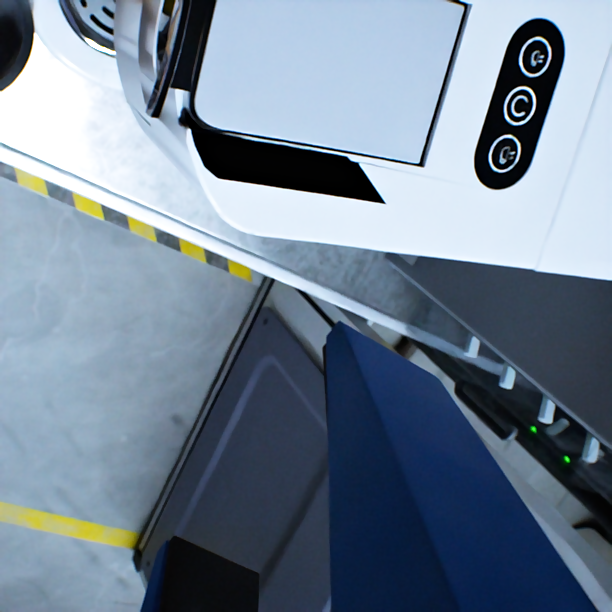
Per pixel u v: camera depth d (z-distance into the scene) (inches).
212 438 70.49
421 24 10.44
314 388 59.97
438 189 11.67
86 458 72.17
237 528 64.32
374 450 3.48
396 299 29.42
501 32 10.97
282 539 59.01
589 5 11.34
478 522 3.16
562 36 11.40
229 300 71.09
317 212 11.05
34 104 21.70
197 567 5.47
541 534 3.48
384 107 10.76
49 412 68.77
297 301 65.85
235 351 72.09
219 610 5.29
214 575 5.51
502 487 3.75
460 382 25.35
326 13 9.88
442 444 3.80
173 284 68.32
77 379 68.51
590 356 20.23
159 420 73.50
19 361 65.71
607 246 13.52
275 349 65.79
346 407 3.99
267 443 63.94
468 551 2.84
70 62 20.22
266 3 9.54
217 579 5.49
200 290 69.56
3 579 74.18
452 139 11.40
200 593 5.31
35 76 21.39
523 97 11.58
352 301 28.67
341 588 3.10
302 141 10.51
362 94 10.55
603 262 13.65
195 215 25.00
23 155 22.16
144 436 73.60
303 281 27.53
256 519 62.45
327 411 4.19
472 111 11.33
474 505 3.31
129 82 12.46
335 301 28.39
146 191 24.05
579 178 12.64
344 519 3.39
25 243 61.81
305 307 64.66
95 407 70.34
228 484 67.15
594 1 11.34
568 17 11.29
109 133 22.87
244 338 71.06
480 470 3.78
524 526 3.44
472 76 11.09
